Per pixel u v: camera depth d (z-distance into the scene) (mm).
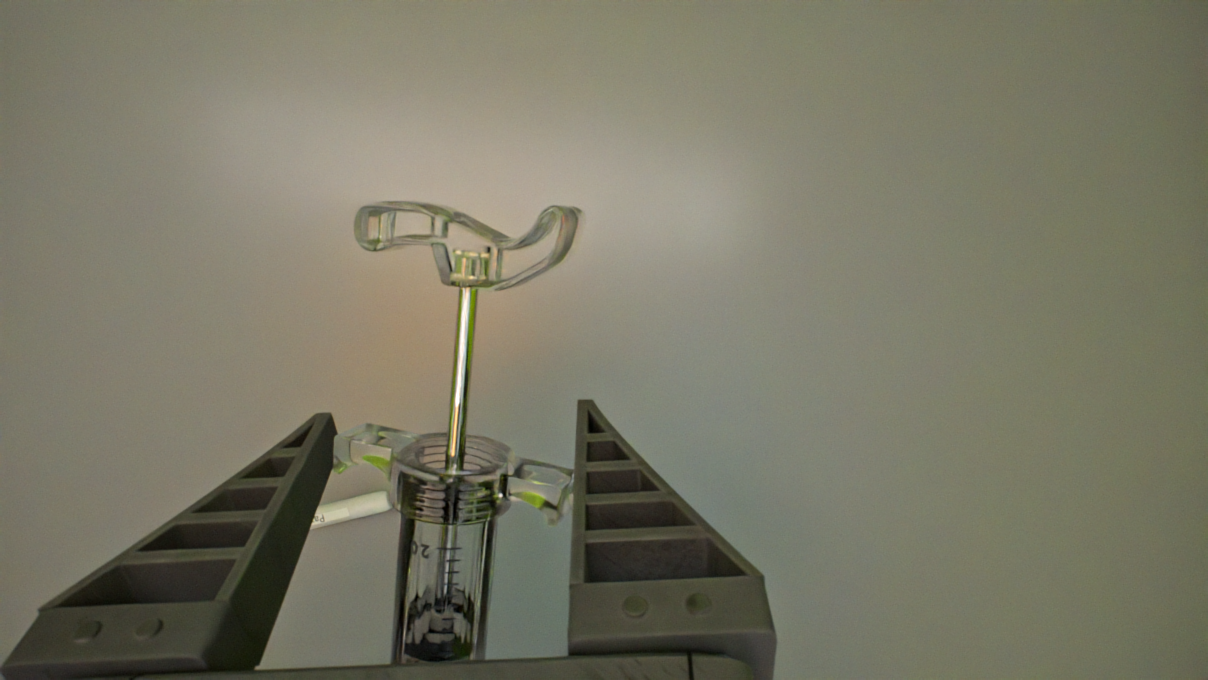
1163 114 393
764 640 134
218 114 390
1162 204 396
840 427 403
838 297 398
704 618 136
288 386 399
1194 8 390
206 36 387
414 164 392
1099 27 390
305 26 387
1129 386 403
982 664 412
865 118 392
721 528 406
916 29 390
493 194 393
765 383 401
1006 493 406
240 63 388
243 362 398
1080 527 407
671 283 397
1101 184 396
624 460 176
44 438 400
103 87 388
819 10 389
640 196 394
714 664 123
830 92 391
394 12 387
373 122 391
